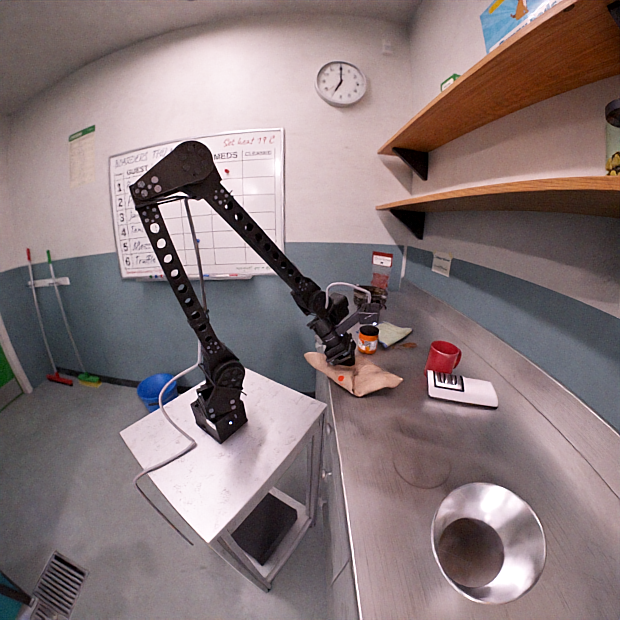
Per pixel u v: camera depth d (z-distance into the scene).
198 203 1.211
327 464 0.737
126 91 0.915
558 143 0.316
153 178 0.254
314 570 0.654
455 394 0.488
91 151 1.037
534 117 0.358
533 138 0.387
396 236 1.306
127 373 1.666
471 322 0.736
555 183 0.226
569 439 0.303
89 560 0.469
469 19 0.398
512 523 0.190
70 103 0.870
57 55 0.544
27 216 1.137
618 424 0.201
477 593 0.120
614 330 0.245
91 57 0.723
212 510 0.302
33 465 0.772
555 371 0.393
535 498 0.227
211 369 0.426
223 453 0.419
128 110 0.969
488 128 0.545
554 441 0.319
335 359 0.609
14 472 0.656
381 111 1.042
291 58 0.921
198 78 0.940
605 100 0.153
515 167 0.481
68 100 0.856
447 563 0.181
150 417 0.485
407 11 0.684
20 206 1.096
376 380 0.544
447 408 0.480
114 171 1.100
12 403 1.143
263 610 0.481
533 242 0.466
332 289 1.422
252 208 1.232
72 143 0.992
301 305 0.564
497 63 0.262
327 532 0.633
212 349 0.417
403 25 0.801
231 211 0.367
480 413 0.449
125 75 0.867
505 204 0.457
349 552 0.229
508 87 0.324
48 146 0.963
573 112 0.242
